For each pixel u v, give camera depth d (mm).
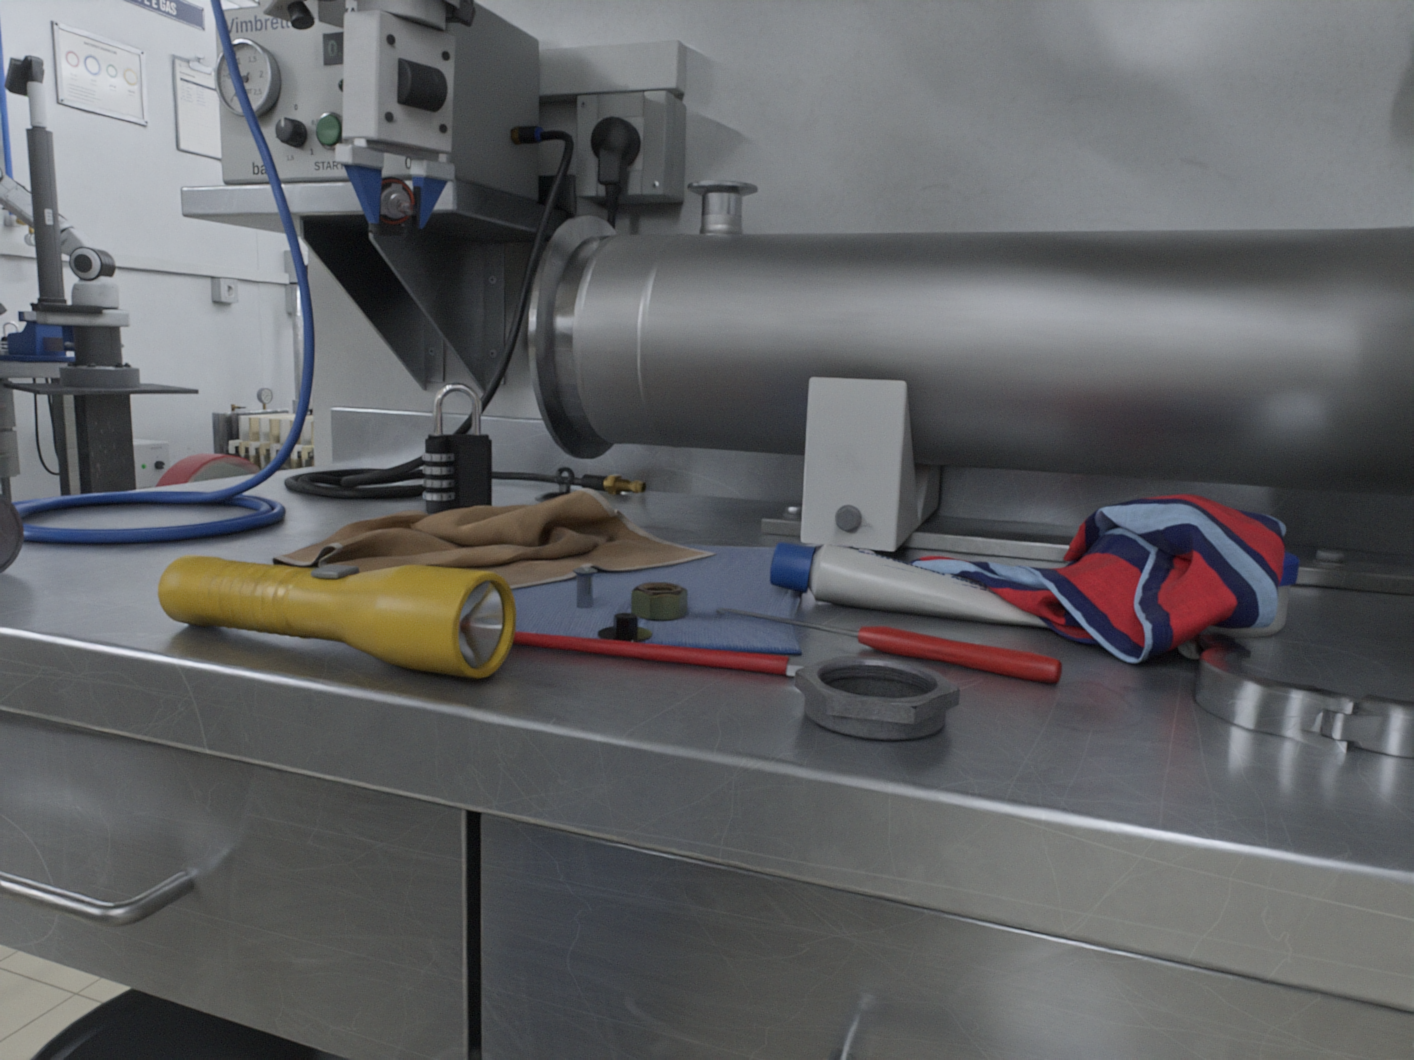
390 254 843
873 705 338
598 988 375
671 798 335
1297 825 287
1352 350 536
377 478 803
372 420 1029
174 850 443
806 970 344
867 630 444
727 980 355
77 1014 1467
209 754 428
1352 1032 286
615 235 730
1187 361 564
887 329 619
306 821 413
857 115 837
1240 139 745
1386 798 308
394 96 652
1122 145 773
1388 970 267
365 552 560
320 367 1066
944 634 476
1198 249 580
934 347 610
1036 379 594
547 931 379
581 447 761
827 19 834
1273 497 756
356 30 643
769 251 666
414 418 1011
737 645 441
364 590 390
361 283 916
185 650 413
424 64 665
